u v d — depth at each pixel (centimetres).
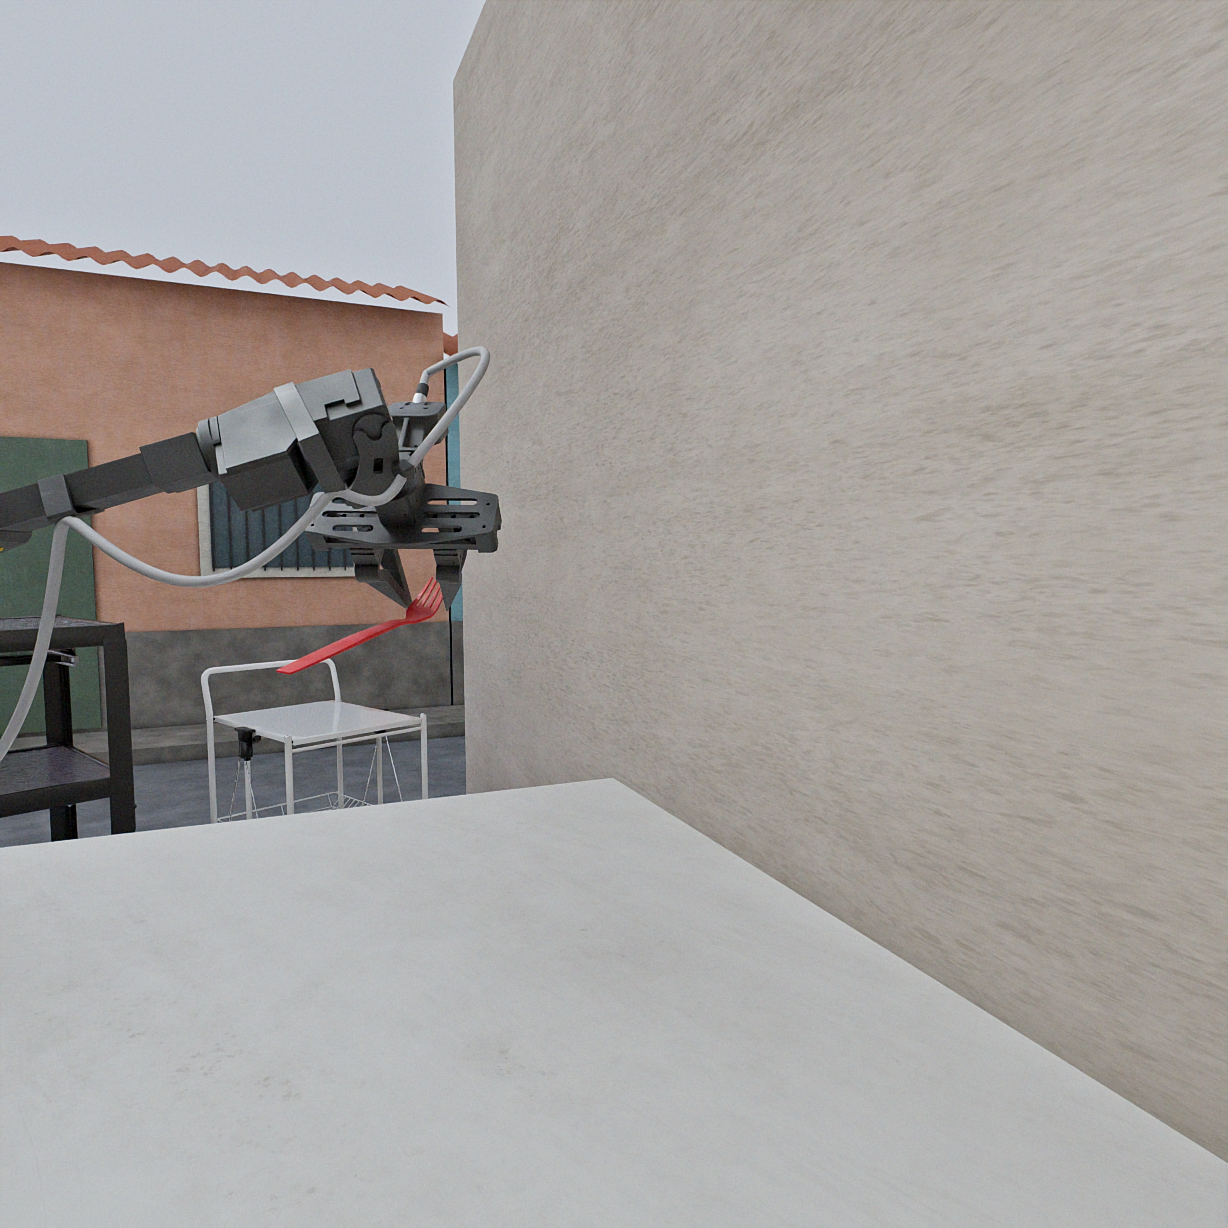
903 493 93.6
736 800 129.1
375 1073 53.9
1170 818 67.2
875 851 100.0
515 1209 42.5
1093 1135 47.8
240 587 641.4
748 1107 50.4
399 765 546.4
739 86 121.5
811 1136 47.8
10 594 579.7
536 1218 41.9
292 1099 51.3
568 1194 43.5
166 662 623.0
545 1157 46.2
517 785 241.3
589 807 112.3
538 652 218.7
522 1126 48.8
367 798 469.8
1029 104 76.9
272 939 73.3
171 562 621.2
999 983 83.6
